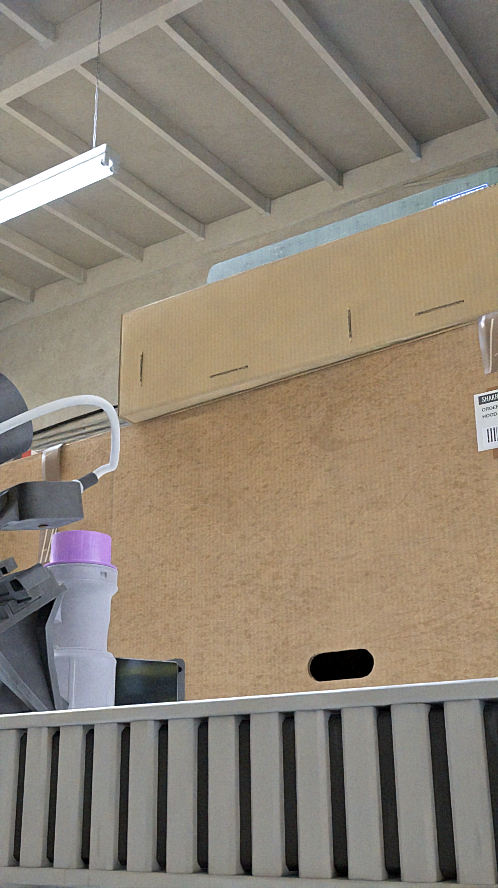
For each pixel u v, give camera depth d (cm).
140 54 560.8
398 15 539.5
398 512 135.8
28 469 187.9
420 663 127.8
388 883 20.3
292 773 22.6
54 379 799.7
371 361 145.6
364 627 134.3
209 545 155.2
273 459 152.1
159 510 163.8
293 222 702.2
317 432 148.3
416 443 137.1
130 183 674.8
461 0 530.4
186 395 162.9
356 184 678.0
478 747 20.2
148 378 168.8
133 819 24.4
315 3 527.9
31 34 523.4
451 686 20.7
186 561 157.1
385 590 133.8
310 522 144.6
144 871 23.8
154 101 602.4
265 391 156.7
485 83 599.5
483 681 20.4
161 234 759.6
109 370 767.2
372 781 21.2
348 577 138.0
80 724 26.2
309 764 22.1
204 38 550.4
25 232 747.4
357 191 675.8
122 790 25.2
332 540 141.3
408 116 628.3
